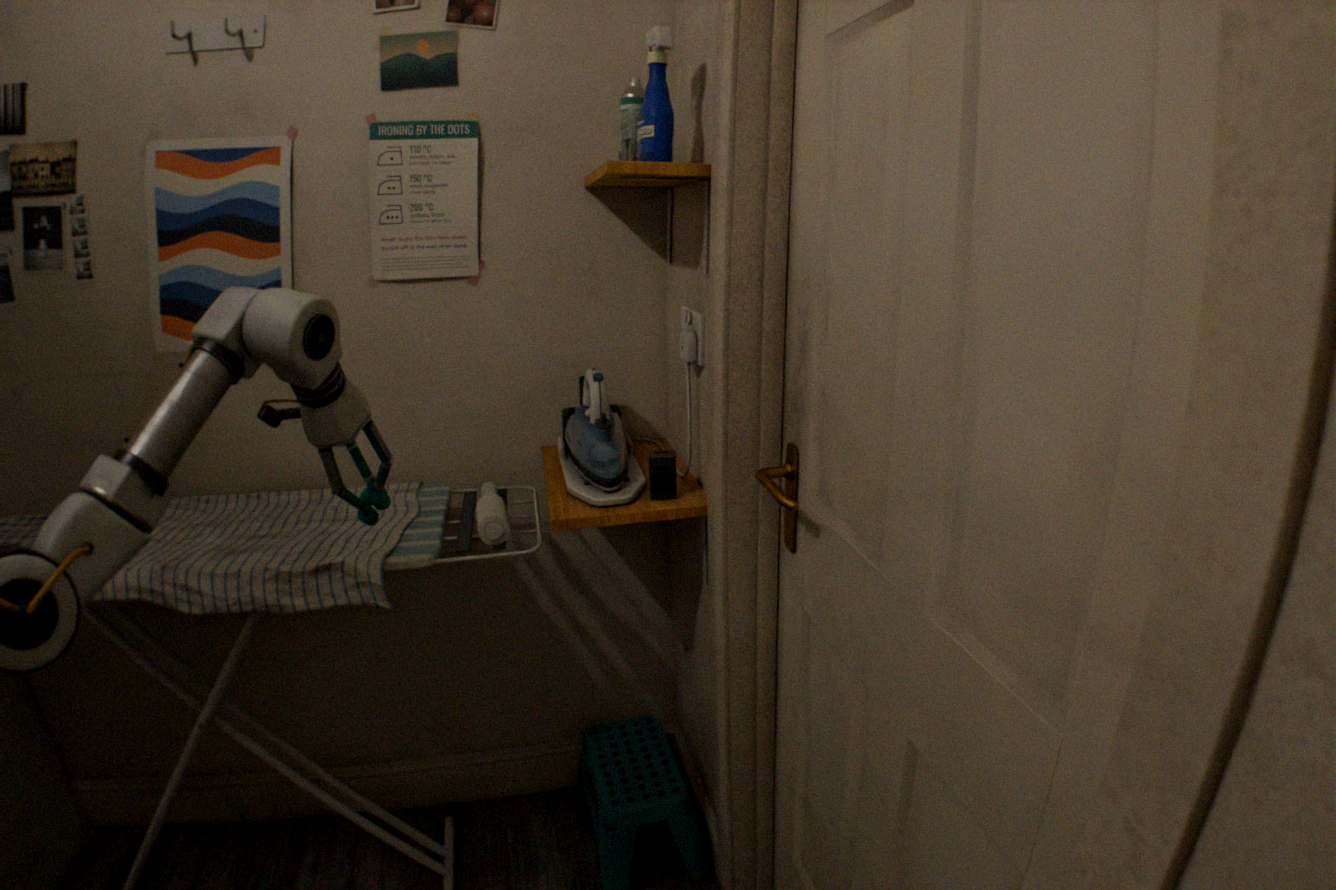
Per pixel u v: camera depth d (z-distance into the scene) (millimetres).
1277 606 273
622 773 1385
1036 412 550
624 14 1269
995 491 606
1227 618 282
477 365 1325
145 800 1158
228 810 1252
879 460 812
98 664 1087
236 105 1017
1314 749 250
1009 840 587
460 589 1408
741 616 1142
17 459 950
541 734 1561
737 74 936
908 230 708
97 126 907
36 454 968
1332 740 242
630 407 1473
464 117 1202
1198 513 297
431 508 1161
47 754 1018
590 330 1401
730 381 1040
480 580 1422
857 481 859
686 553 1408
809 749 1078
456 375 1312
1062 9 476
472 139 1210
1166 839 307
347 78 1093
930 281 678
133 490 470
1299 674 260
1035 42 509
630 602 1576
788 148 977
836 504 933
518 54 1211
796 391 1018
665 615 1619
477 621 1439
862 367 829
